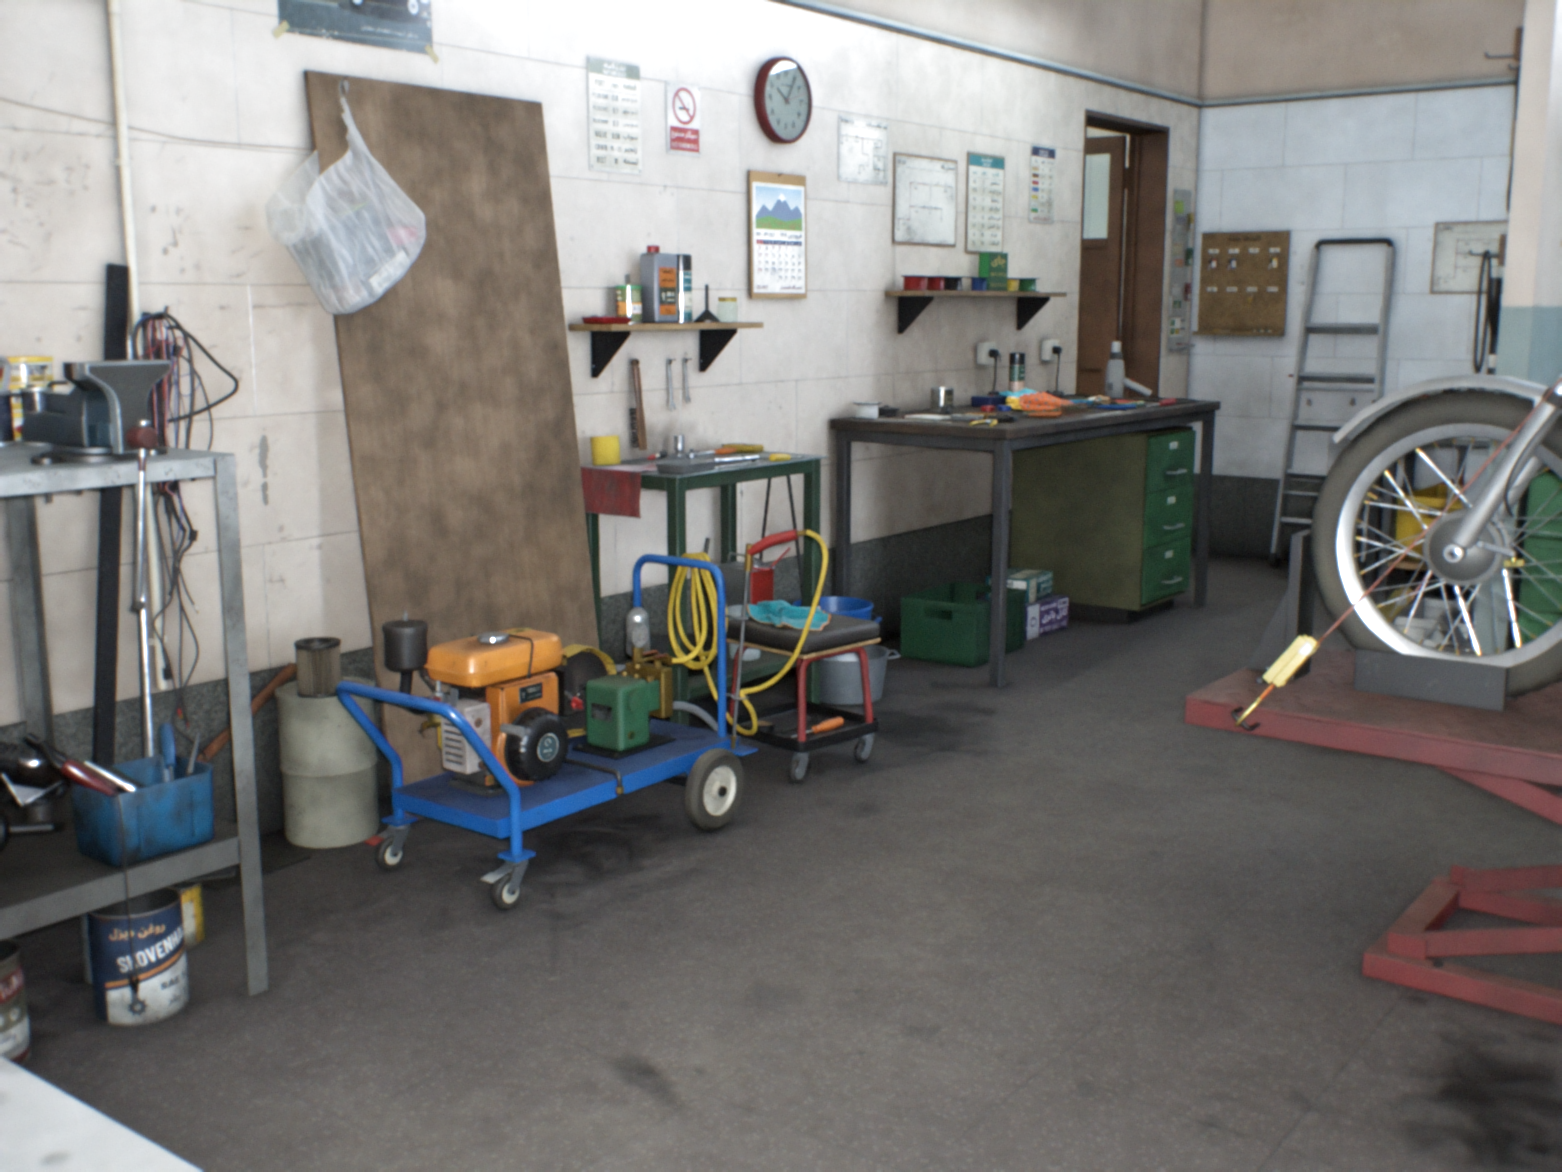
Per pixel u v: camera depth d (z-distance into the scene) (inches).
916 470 234.01
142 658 132.59
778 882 135.80
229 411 140.21
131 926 107.68
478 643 134.16
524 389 163.16
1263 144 296.43
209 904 130.74
